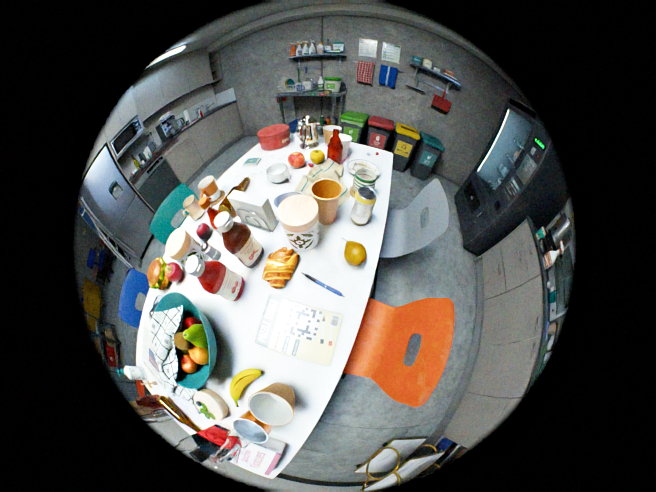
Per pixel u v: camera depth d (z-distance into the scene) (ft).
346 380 2.691
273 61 3.394
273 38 1.978
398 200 5.198
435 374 0.838
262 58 3.145
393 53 2.115
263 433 0.505
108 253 3.312
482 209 3.288
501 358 1.180
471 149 4.098
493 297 2.531
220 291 1.017
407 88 3.435
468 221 4.079
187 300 1.004
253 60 3.185
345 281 1.424
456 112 3.149
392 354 1.568
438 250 4.259
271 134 2.245
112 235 1.836
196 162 5.750
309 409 0.842
